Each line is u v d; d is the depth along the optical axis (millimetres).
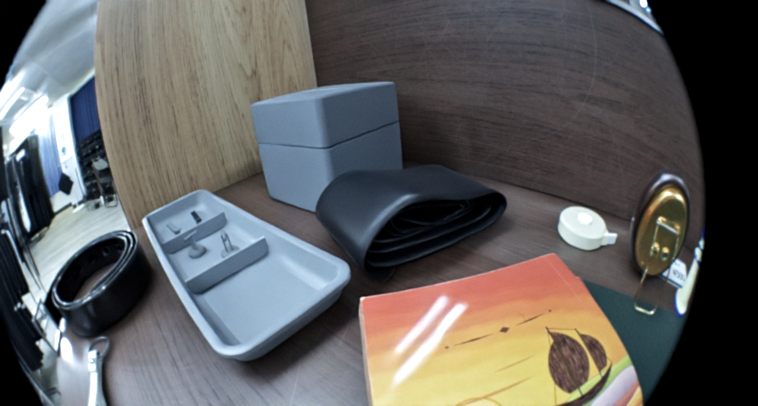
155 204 345
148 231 250
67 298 162
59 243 2406
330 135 239
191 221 304
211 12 316
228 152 408
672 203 66
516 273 143
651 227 91
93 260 224
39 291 1364
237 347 122
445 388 92
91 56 2285
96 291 146
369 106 268
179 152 355
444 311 131
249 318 166
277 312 169
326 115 231
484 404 80
